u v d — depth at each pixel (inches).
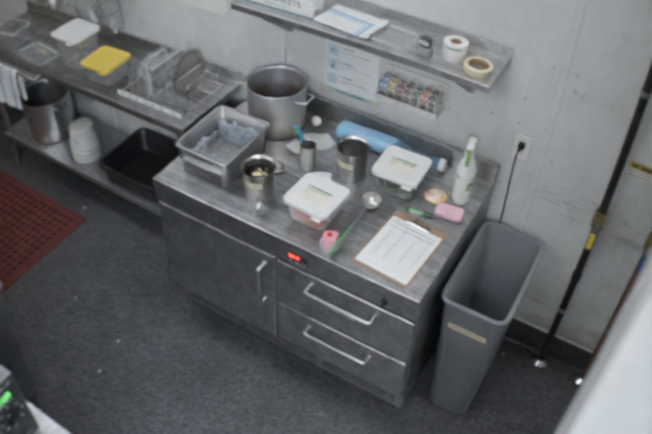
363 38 100.38
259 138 111.71
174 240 119.30
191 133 110.87
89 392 122.45
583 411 28.52
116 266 144.64
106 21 141.79
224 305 123.42
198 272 121.38
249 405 122.23
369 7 105.99
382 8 104.86
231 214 105.72
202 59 127.03
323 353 115.53
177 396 122.91
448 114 110.97
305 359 123.03
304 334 111.54
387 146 114.98
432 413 121.95
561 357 129.35
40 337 130.61
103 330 132.65
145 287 140.86
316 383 126.01
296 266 105.70
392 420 120.83
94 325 133.40
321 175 112.30
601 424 28.55
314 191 103.69
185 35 131.91
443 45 96.19
